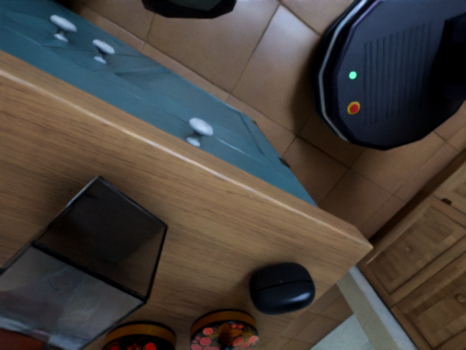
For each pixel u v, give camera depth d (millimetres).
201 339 273
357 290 1277
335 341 2013
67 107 154
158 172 184
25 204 185
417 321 1108
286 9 884
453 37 737
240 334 276
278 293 213
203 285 256
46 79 164
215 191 199
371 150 1228
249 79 989
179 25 869
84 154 171
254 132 668
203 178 192
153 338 261
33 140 162
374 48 752
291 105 1064
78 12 819
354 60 763
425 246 1205
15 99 149
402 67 790
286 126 1110
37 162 170
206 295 265
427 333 1058
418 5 708
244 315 282
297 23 909
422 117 891
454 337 975
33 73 161
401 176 1334
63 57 307
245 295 273
